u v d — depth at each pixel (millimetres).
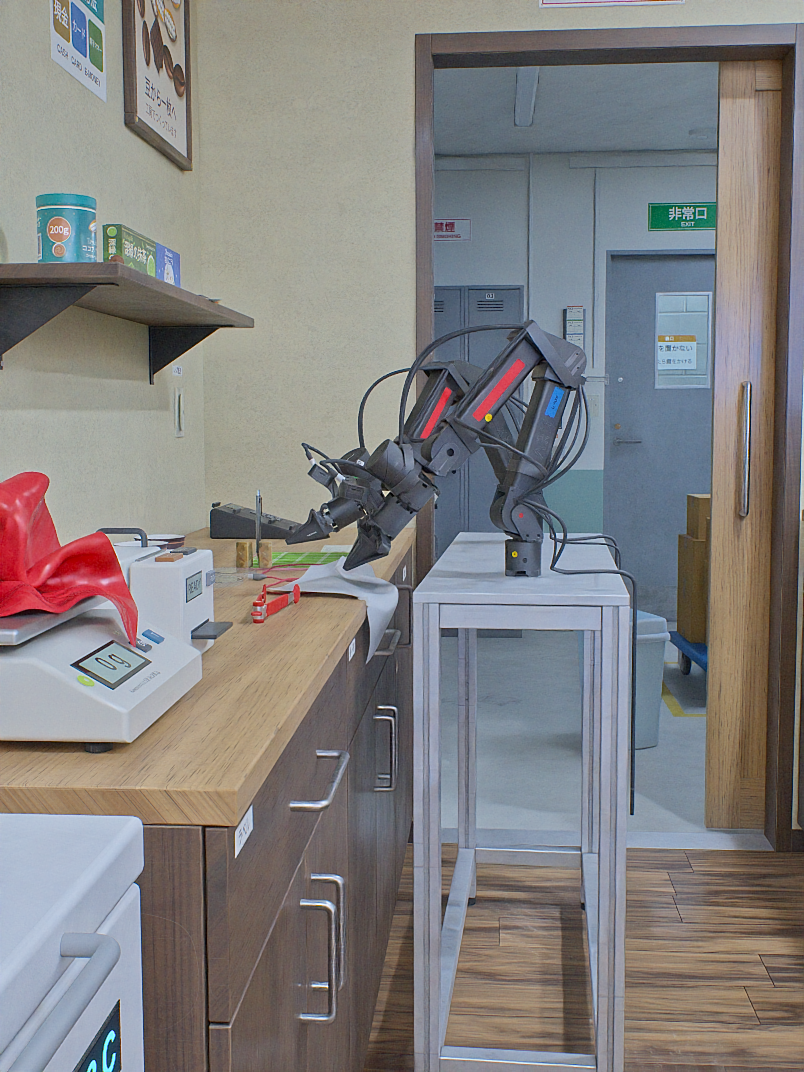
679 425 6624
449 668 5480
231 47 3085
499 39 3026
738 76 3128
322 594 1954
